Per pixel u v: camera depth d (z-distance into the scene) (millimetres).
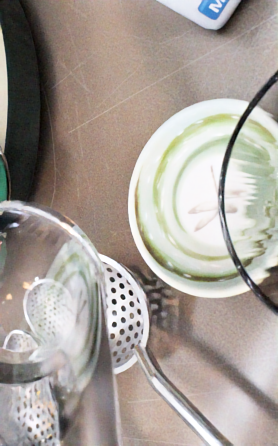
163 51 269
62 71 332
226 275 228
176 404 227
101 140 306
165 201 258
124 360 277
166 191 257
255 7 228
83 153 319
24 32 323
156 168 255
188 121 235
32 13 356
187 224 250
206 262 240
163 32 268
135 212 258
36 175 357
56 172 340
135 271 288
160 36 270
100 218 309
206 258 240
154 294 278
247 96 232
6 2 320
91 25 310
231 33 238
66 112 330
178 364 266
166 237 256
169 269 246
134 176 256
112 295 297
